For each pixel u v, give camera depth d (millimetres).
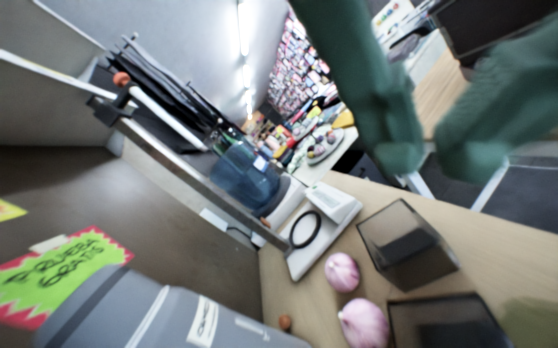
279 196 614
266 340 173
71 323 92
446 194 931
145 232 301
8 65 164
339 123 1233
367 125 60
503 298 117
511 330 105
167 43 1535
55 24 258
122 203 310
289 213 597
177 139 1025
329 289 268
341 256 257
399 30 1911
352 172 1092
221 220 586
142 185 406
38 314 123
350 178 445
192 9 1460
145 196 382
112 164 374
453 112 52
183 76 2170
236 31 2385
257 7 2307
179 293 155
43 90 203
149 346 108
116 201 302
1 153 194
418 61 965
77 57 323
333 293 257
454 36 278
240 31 2439
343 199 344
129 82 275
